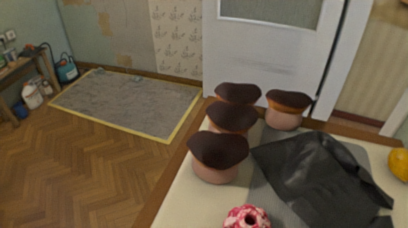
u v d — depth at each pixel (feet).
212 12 4.539
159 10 5.480
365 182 1.153
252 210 0.871
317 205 1.021
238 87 1.538
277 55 4.714
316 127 1.583
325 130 1.555
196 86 6.722
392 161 1.138
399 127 1.653
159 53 6.439
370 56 4.224
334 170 1.157
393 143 1.413
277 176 1.228
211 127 1.393
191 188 1.212
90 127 5.345
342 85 4.643
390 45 3.850
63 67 6.877
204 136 1.189
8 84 5.323
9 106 5.676
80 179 4.112
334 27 3.845
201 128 1.592
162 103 6.090
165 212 1.094
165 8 5.386
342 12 3.918
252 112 1.319
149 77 7.177
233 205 1.125
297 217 1.033
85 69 7.707
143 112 5.792
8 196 3.595
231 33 4.735
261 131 1.560
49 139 4.981
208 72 5.639
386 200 0.990
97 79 7.254
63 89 6.840
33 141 4.906
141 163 4.491
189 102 6.108
